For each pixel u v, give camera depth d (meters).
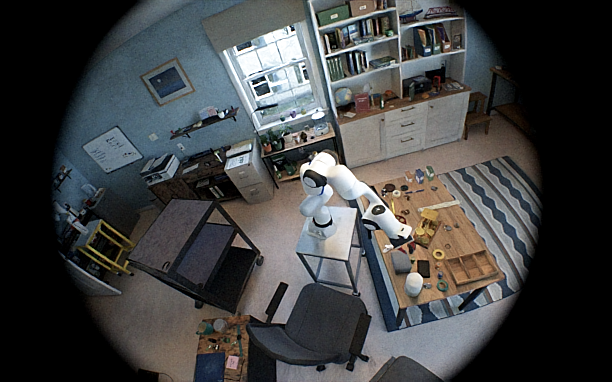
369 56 2.371
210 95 2.604
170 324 2.177
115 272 2.846
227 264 2.305
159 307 2.369
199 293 1.568
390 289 1.825
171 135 2.939
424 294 1.095
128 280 2.817
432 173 1.546
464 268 1.091
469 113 2.821
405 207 1.512
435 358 1.362
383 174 2.800
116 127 2.750
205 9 1.962
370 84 2.423
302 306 1.510
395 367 1.086
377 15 2.071
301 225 2.621
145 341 2.090
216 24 2.035
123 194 3.653
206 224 2.144
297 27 2.257
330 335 1.338
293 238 2.524
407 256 1.205
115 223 3.261
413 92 2.349
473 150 2.602
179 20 2.001
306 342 1.339
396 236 1.036
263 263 2.408
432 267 1.177
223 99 2.654
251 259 2.261
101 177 3.346
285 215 2.813
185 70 2.369
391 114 2.458
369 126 2.555
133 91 2.460
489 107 2.757
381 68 2.229
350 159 2.874
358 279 1.980
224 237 1.945
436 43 2.123
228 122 2.875
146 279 2.737
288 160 3.374
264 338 1.012
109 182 3.436
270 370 1.494
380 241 1.394
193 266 1.812
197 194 3.144
